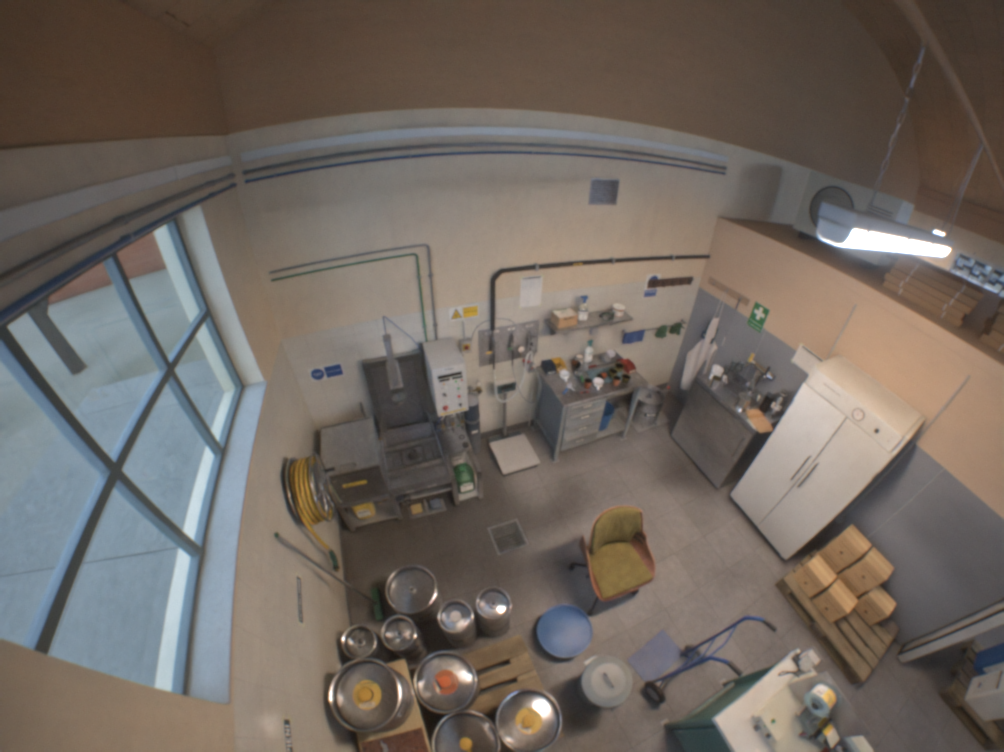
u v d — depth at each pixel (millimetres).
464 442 3417
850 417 2044
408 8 1543
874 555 2119
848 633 2031
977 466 1478
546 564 2932
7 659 260
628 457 3912
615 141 2514
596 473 3738
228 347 1813
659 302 3851
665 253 3457
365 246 2409
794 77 2577
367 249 2428
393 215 2353
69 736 295
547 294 3256
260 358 2030
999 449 1340
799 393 2447
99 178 659
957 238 4422
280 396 2303
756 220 3639
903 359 1949
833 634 2055
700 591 2660
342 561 2759
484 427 4003
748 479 3090
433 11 1599
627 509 2453
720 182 3137
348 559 2855
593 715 1946
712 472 3533
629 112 2426
